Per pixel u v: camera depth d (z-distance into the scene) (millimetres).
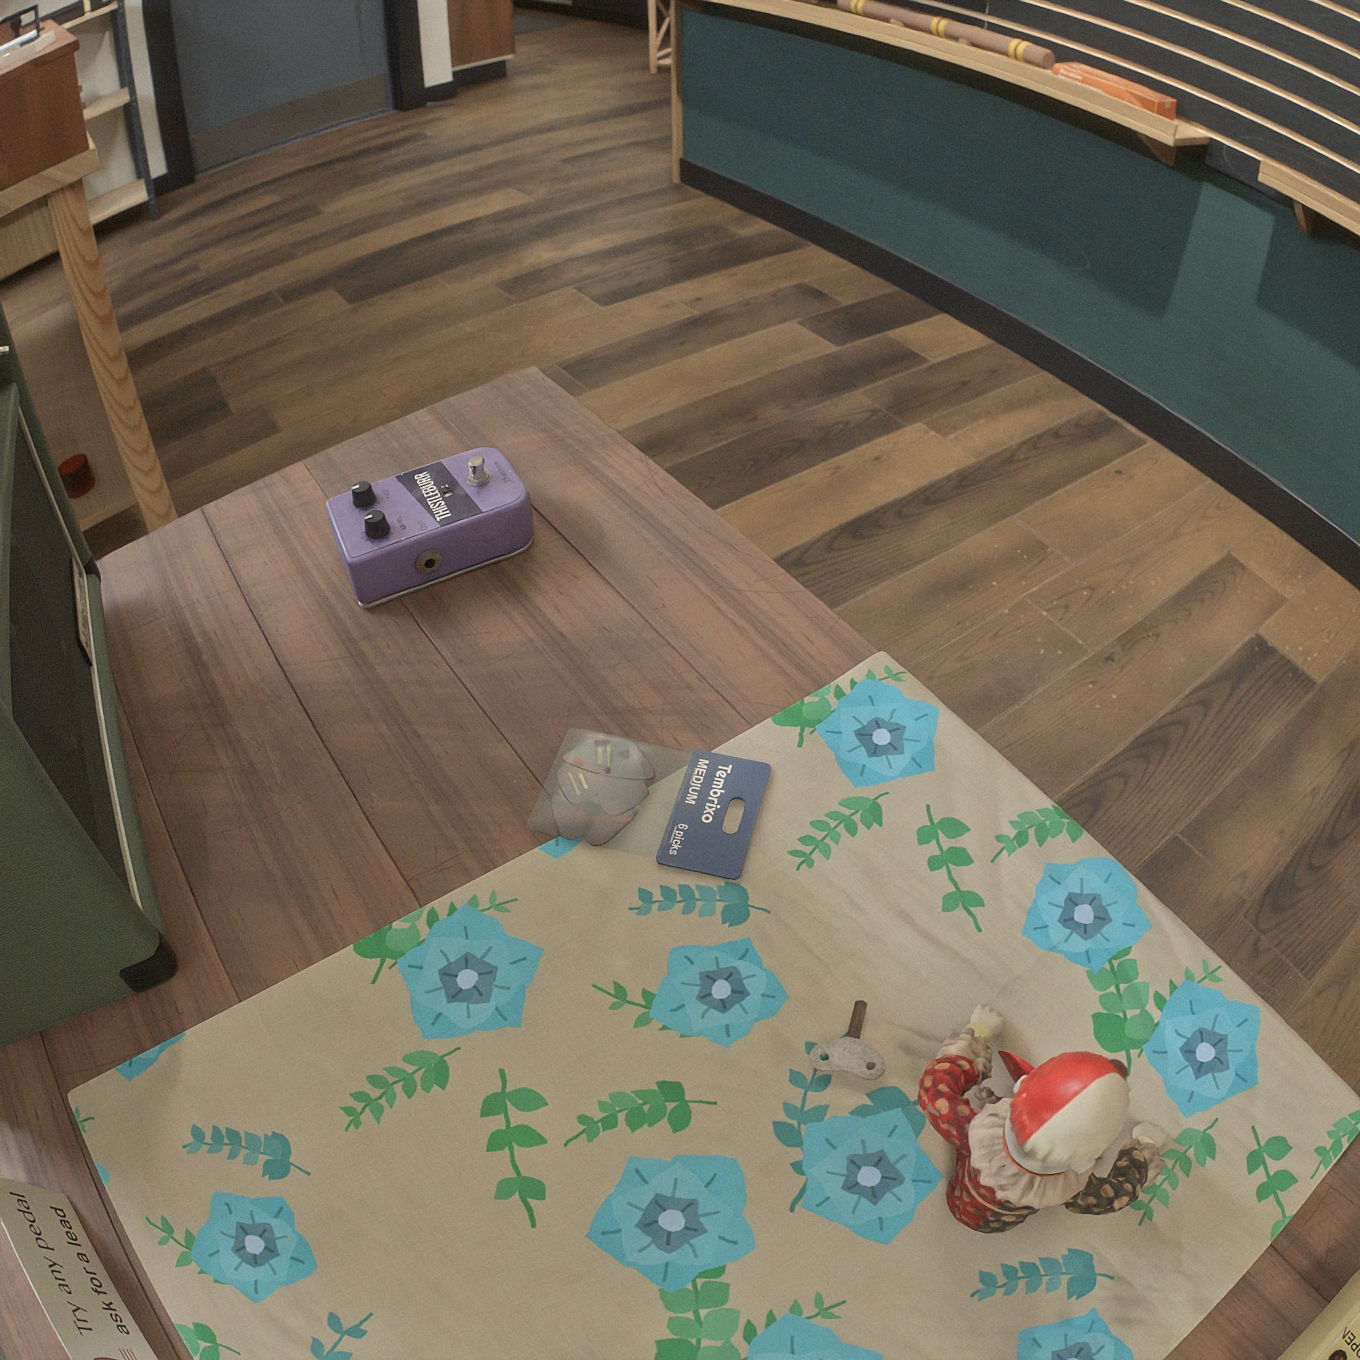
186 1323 326
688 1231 374
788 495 1923
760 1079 421
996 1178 323
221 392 2254
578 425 746
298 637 602
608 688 574
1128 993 441
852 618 1704
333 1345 330
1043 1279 350
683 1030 438
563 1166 393
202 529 677
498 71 4186
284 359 2341
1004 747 1520
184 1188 372
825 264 2620
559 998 448
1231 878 1346
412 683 577
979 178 2135
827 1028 437
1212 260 1738
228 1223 363
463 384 2210
